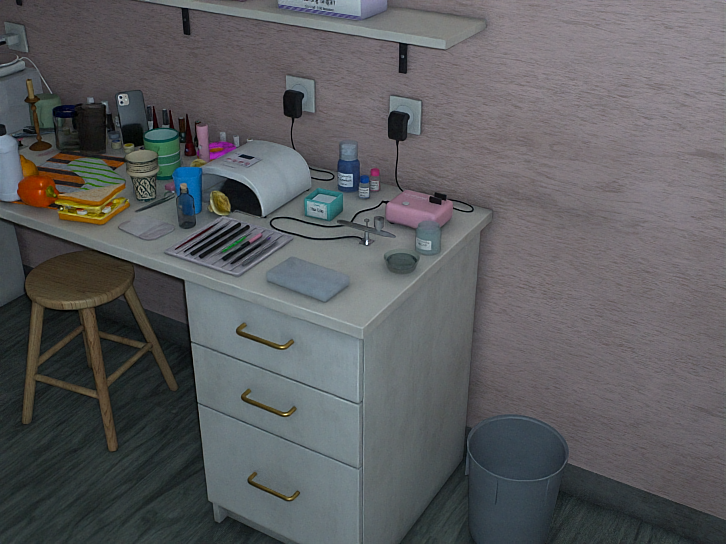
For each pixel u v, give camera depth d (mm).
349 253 1935
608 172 1940
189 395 2741
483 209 2129
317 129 2300
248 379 1950
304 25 1945
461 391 2332
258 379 1933
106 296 2390
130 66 2549
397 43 2075
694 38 1733
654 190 1904
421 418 2129
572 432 2286
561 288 2124
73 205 2030
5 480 2410
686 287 1959
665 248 1946
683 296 1971
